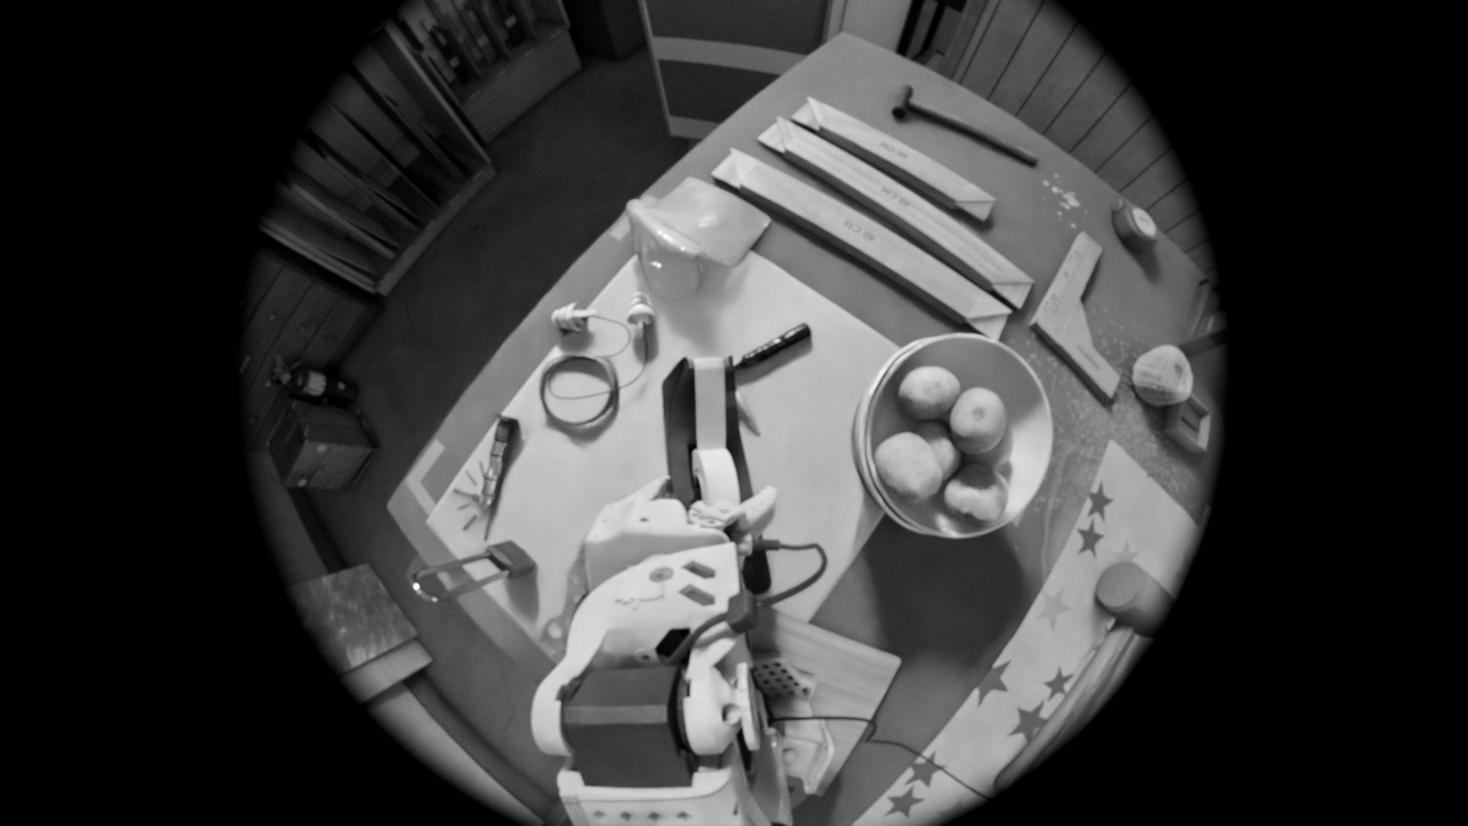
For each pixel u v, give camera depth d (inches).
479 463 14.25
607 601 4.69
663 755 2.84
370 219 54.37
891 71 19.53
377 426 52.02
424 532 13.73
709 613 4.23
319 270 45.33
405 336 56.01
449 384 53.21
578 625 4.46
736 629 3.92
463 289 57.56
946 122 17.81
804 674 11.33
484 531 13.65
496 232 60.21
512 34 56.69
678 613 4.29
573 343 15.55
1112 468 12.95
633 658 4.24
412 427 51.69
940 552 12.79
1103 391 13.45
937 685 11.40
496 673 41.79
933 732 10.85
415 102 55.29
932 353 10.96
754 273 15.85
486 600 12.96
